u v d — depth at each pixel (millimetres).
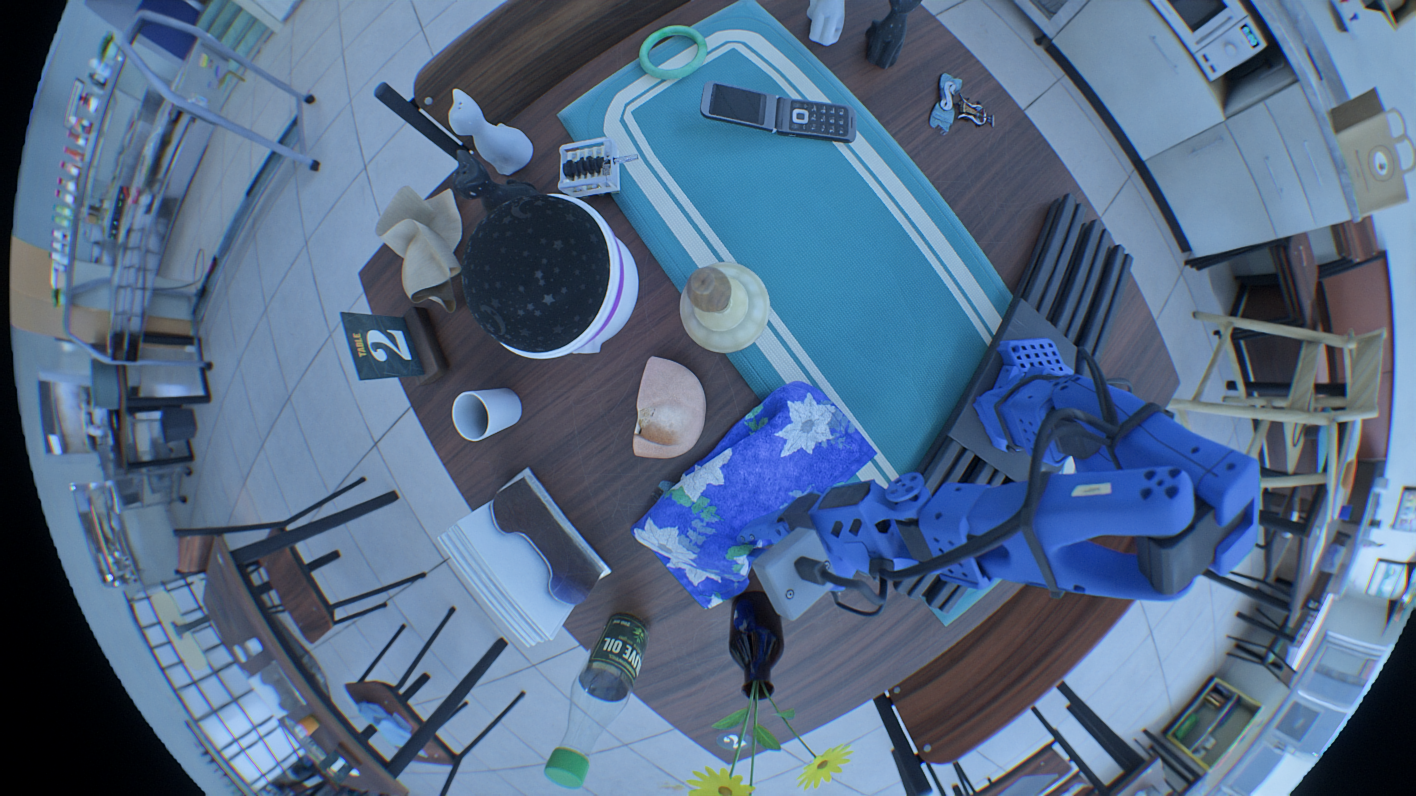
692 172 365
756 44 384
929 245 357
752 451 307
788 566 165
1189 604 901
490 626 961
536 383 343
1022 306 313
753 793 853
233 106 1286
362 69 1242
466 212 364
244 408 1031
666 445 304
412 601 958
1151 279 1114
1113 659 895
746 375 342
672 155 367
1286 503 560
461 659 930
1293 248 583
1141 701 814
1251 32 418
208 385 1034
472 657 935
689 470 325
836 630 312
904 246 356
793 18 391
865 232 358
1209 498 69
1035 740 844
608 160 326
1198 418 1038
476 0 1267
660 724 917
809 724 293
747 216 360
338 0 1339
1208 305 1100
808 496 258
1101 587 98
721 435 338
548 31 379
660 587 319
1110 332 348
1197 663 805
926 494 189
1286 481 468
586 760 142
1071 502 109
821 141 369
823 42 381
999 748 853
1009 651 304
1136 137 1043
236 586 268
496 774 817
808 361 344
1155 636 892
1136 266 1120
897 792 834
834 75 379
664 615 314
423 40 1247
